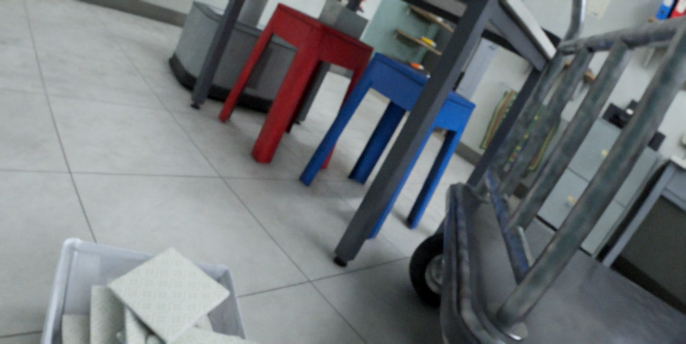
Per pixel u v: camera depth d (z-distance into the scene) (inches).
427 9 56.41
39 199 26.01
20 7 58.72
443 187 81.16
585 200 15.85
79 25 64.96
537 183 22.75
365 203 36.60
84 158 33.22
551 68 33.16
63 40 55.02
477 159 118.15
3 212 23.02
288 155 57.42
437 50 179.05
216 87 62.30
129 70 57.22
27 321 17.97
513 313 17.50
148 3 92.18
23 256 21.24
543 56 44.10
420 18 165.00
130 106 46.87
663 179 66.60
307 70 48.43
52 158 30.73
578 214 15.98
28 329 17.63
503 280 22.61
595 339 21.02
